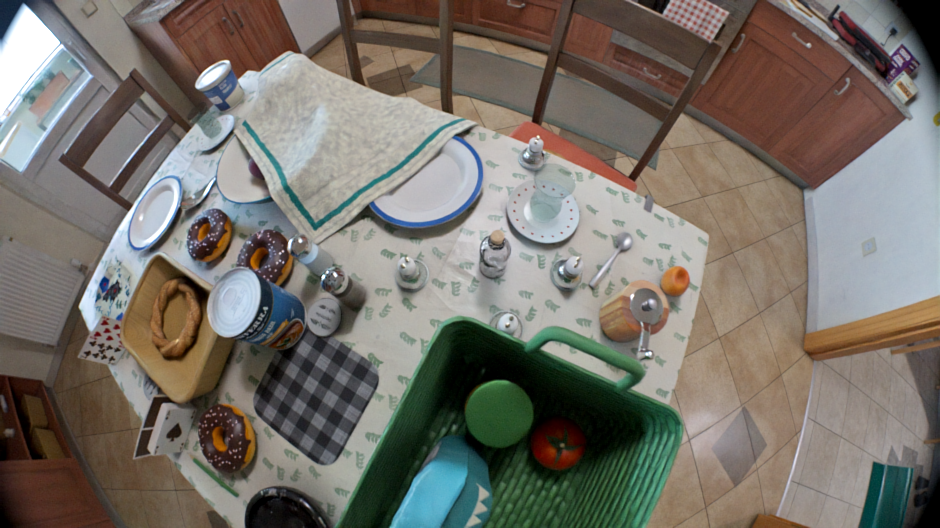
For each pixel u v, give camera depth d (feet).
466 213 1.531
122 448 3.209
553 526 1.037
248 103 1.964
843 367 3.204
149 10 2.681
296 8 4.617
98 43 2.499
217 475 1.128
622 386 0.758
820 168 3.657
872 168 2.527
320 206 1.488
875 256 2.363
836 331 2.818
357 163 1.552
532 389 1.242
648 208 1.510
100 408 3.419
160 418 1.024
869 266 2.457
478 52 5.618
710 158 4.636
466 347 1.157
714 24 2.988
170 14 2.660
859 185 2.832
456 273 1.432
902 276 1.817
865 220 2.648
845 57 1.949
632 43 4.250
